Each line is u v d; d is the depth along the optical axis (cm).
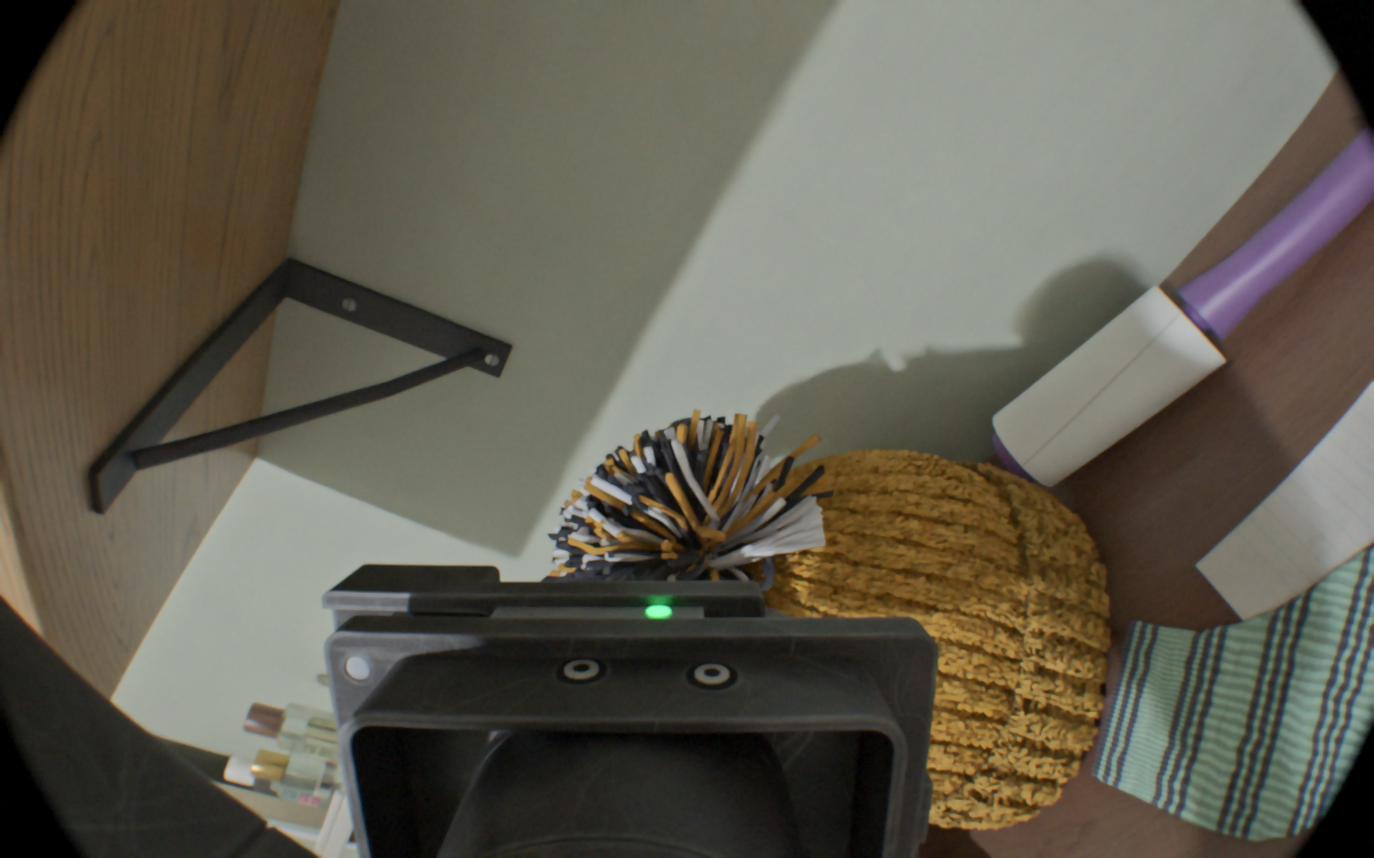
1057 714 26.4
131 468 22.3
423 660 10.5
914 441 43.1
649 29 27.2
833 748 11.0
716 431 26.4
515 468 43.1
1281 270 24.6
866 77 28.7
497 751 9.8
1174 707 24.6
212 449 24.2
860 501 27.0
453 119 29.1
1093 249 34.5
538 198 31.7
